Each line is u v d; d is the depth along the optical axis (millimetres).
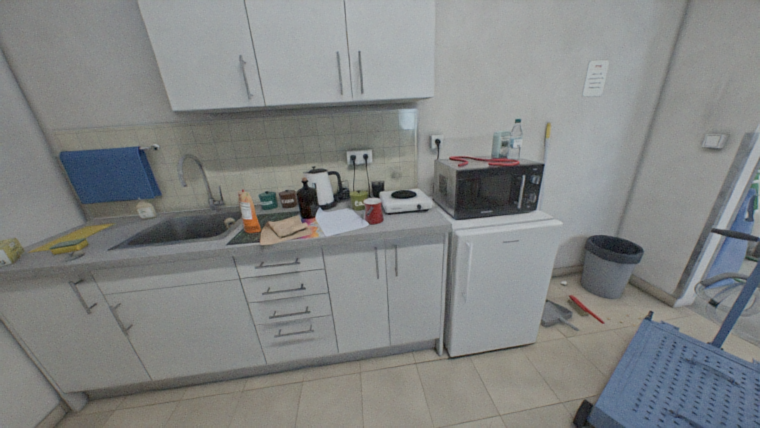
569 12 1410
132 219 1420
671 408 981
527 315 1366
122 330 1075
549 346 1475
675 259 1664
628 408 993
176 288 1086
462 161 1374
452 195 1260
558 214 1891
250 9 969
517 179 1213
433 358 1448
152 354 1191
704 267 1590
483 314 1319
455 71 1442
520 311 1348
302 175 1528
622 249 1841
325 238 1052
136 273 1038
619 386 1070
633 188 1882
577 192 1845
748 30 1258
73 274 1004
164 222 1339
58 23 1140
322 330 1275
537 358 1408
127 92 1270
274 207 1456
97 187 1324
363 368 1414
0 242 1002
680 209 1613
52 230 1284
